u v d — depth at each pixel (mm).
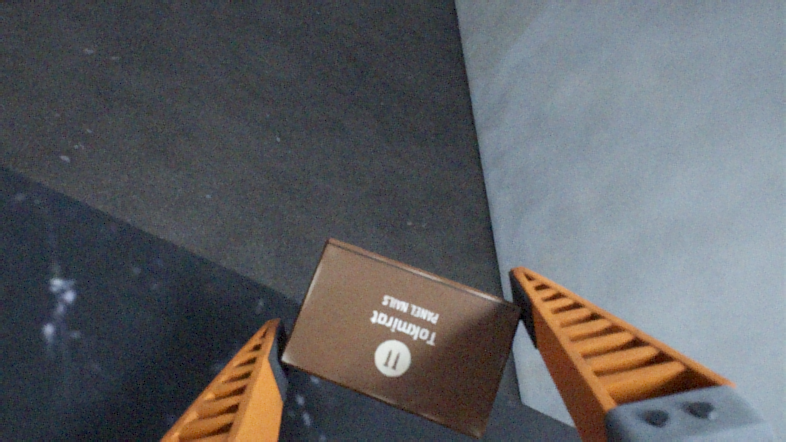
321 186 1702
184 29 1824
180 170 1416
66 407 212
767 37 1419
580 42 2186
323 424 269
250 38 2023
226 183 1479
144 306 256
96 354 230
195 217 1345
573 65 2153
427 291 192
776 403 1025
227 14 2039
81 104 1371
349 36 2523
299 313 193
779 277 1122
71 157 1255
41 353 219
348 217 1679
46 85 1348
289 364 190
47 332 225
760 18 1467
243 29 2036
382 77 2443
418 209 1927
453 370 186
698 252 1306
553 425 364
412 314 191
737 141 1353
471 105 2826
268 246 1419
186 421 157
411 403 185
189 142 1499
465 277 1825
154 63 1628
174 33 1779
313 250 1503
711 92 1494
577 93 2041
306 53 2190
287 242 1467
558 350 156
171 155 1432
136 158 1360
